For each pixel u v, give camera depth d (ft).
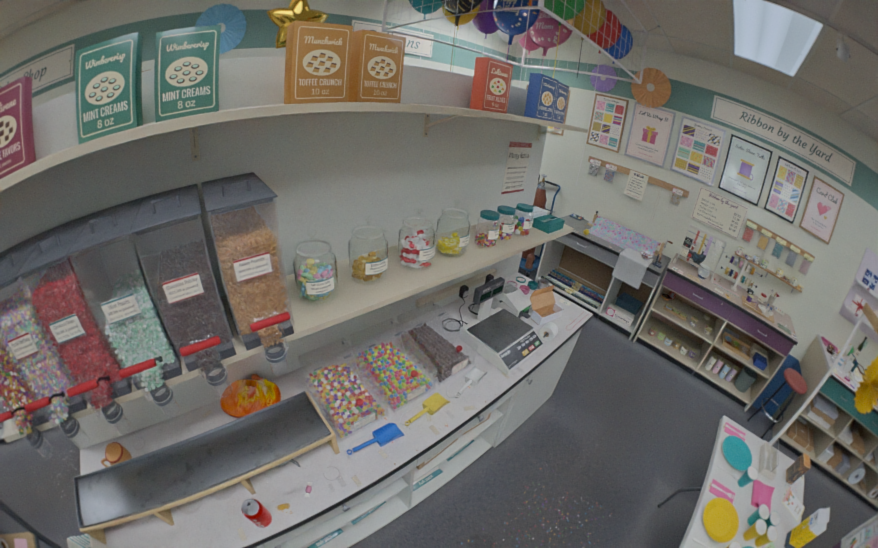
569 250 12.520
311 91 2.103
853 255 3.972
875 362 1.165
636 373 8.260
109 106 1.105
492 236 4.414
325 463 2.900
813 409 4.261
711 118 6.990
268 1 5.281
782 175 5.649
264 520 2.056
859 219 3.593
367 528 4.097
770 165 5.908
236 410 3.152
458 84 3.766
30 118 0.691
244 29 5.263
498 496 5.138
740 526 2.115
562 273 12.490
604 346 9.306
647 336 9.298
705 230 8.224
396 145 3.611
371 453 3.106
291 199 3.038
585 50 9.336
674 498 4.679
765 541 1.605
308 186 3.107
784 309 6.359
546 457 5.936
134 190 1.869
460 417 3.671
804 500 3.132
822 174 4.477
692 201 8.341
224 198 1.893
